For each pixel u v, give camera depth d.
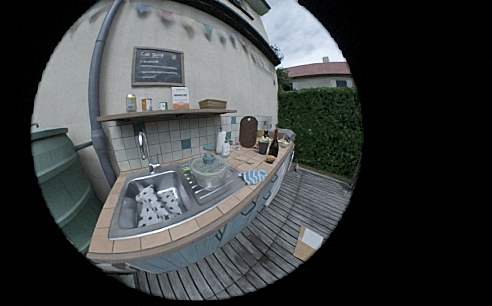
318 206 0.457
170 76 0.670
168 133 0.727
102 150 0.439
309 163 1.370
